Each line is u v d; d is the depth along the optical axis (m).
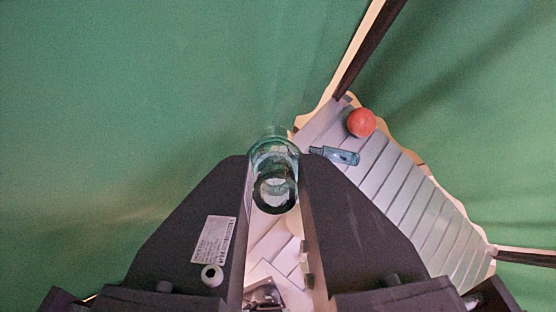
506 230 0.410
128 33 0.065
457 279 0.447
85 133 0.067
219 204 0.071
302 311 0.408
